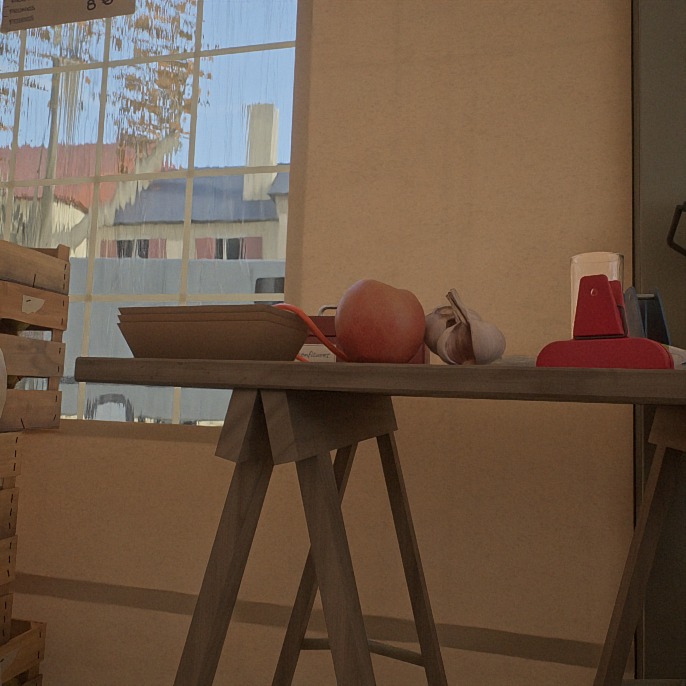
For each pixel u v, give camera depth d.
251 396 0.491
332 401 0.625
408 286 1.128
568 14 1.101
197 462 1.188
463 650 1.048
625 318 0.464
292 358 0.581
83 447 1.252
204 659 0.538
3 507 1.061
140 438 1.220
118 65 1.315
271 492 1.147
